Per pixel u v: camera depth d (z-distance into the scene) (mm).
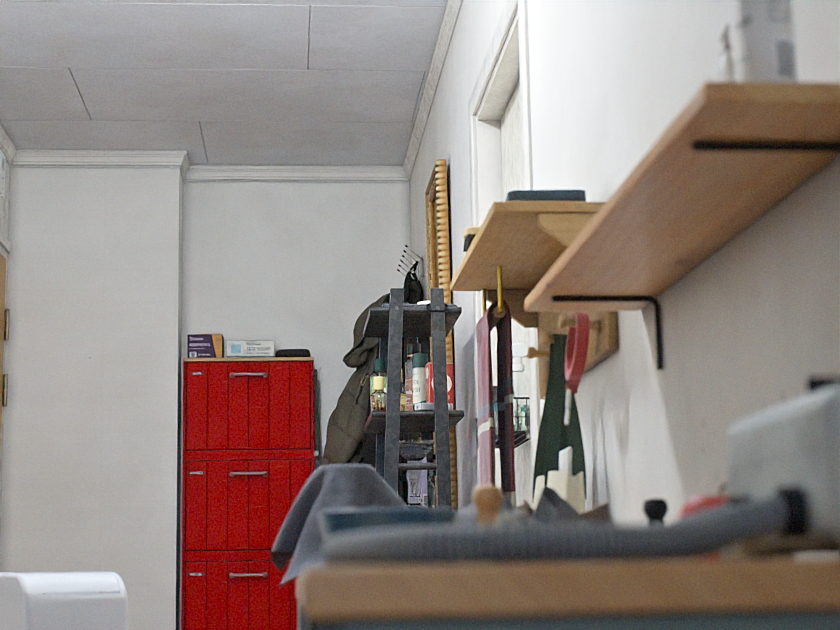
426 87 5421
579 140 2713
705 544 934
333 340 6377
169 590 5937
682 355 2008
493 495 1501
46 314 6079
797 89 1267
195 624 5963
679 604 858
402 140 6117
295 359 6162
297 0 4630
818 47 1489
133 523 5969
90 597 2506
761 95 1264
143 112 5695
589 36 2619
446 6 4683
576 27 2737
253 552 6028
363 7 4696
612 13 2433
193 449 6078
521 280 2969
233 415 6111
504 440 2901
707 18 1882
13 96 5483
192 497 6044
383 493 2146
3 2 4603
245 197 6449
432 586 848
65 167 6185
